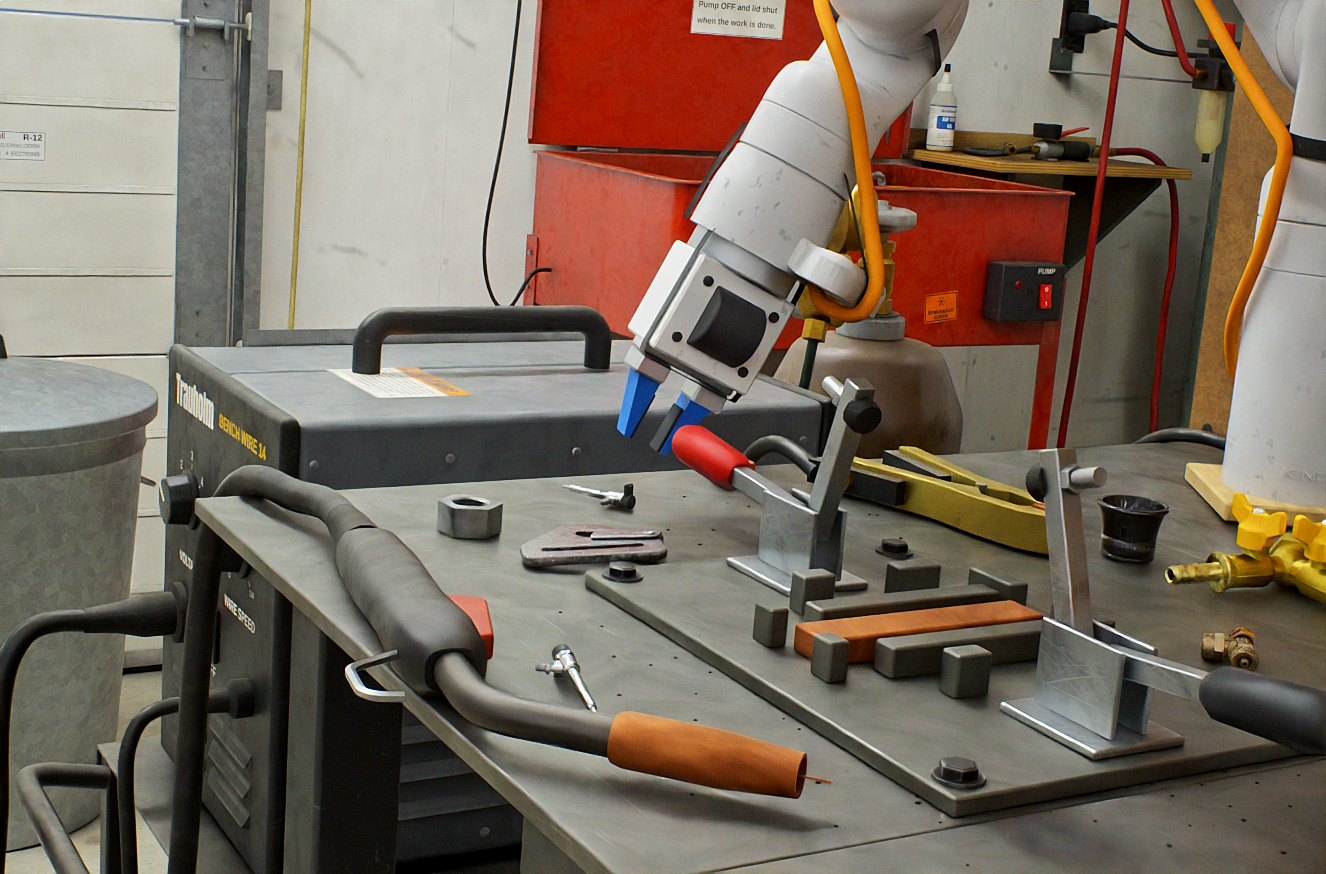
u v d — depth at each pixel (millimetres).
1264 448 1151
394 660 750
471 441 1301
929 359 1589
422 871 1370
